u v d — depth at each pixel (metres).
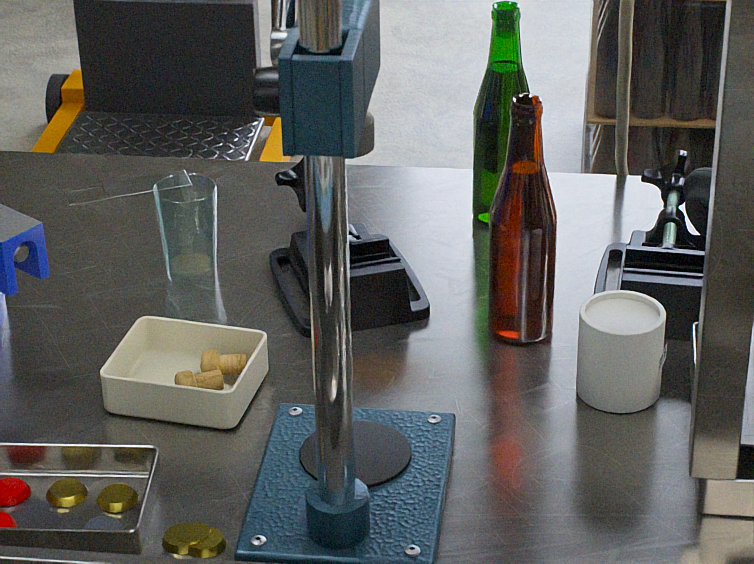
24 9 4.581
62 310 1.652
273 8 3.820
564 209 1.804
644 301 1.502
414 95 4.080
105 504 1.384
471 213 1.800
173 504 1.396
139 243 1.759
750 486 1.352
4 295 1.642
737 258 1.253
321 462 1.296
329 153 1.150
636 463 1.431
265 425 1.486
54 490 1.397
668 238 1.650
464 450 1.450
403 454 1.414
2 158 1.928
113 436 1.477
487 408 1.502
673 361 1.559
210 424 1.479
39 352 1.590
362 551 1.317
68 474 1.427
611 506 1.383
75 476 1.425
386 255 1.652
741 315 1.277
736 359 1.296
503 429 1.475
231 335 1.549
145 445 1.414
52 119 3.806
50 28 4.468
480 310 1.638
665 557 1.329
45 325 1.630
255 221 1.794
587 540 1.348
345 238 1.204
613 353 1.462
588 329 1.467
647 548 1.338
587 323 1.467
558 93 4.075
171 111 3.767
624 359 1.462
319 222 1.190
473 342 1.591
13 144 3.898
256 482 1.393
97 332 1.618
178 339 1.566
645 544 1.343
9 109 4.055
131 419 1.497
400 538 1.329
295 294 1.669
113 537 1.324
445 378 1.542
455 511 1.382
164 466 1.439
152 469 1.386
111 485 1.402
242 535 1.336
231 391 1.461
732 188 1.226
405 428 1.451
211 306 1.653
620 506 1.383
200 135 3.678
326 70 1.120
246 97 3.728
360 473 1.394
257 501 1.371
